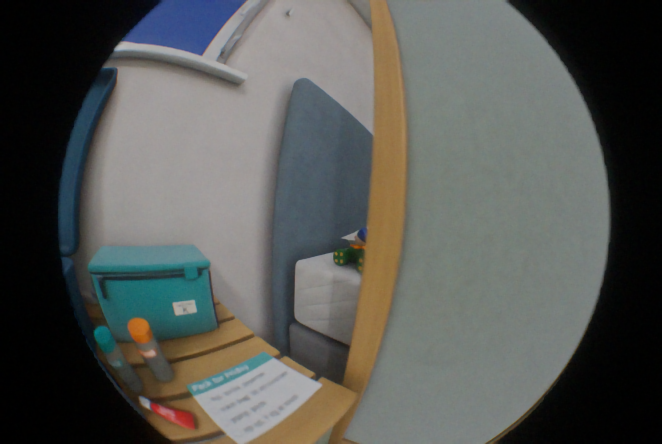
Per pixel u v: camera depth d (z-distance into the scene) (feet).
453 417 0.319
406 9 0.454
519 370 0.219
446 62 0.432
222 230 1.323
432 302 0.499
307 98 1.579
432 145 0.506
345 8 2.214
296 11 1.328
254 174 1.536
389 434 0.471
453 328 0.448
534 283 0.293
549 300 0.231
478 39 0.306
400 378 0.521
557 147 0.216
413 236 0.545
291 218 1.624
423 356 0.489
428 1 0.359
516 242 0.355
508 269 0.365
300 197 1.693
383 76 0.550
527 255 0.326
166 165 0.853
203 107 0.988
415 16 0.442
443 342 0.458
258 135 1.497
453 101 0.449
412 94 0.526
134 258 0.478
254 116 1.415
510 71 0.272
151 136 0.690
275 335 1.676
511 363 0.265
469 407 0.297
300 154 1.625
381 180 0.571
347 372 0.618
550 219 0.269
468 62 0.378
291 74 1.646
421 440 0.344
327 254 1.959
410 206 0.551
